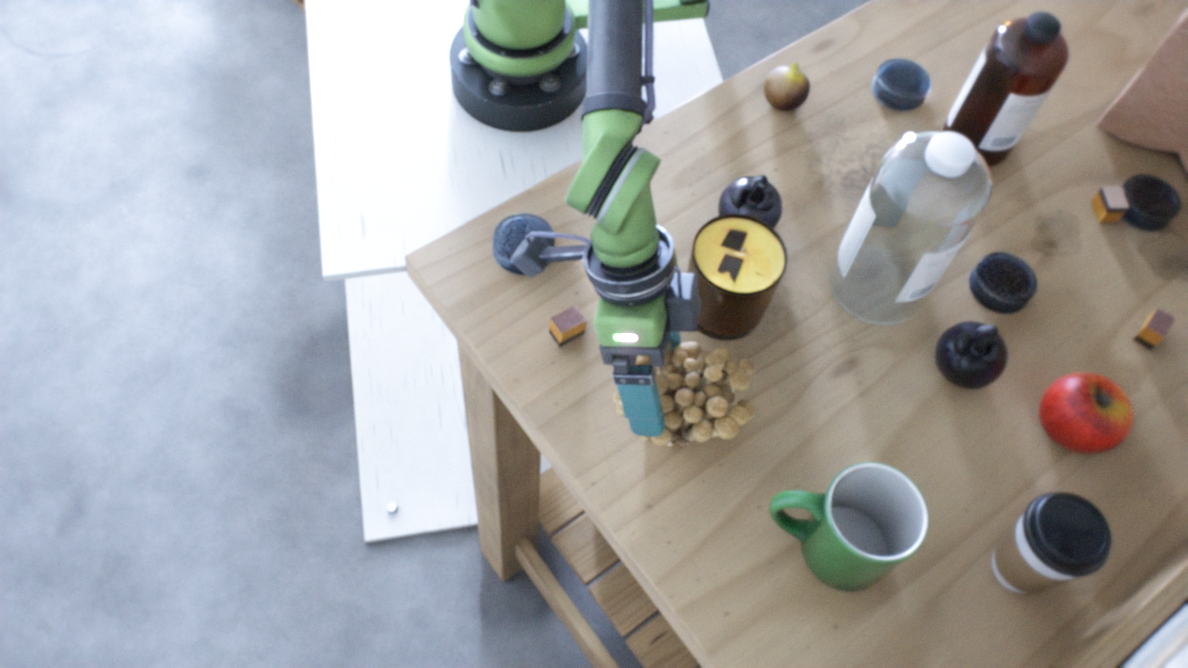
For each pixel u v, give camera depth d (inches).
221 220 80.71
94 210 80.52
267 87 87.77
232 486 69.93
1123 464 36.34
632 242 28.99
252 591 66.48
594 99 28.25
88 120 84.93
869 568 30.86
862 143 43.10
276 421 72.48
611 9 28.60
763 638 32.59
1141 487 35.93
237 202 81.65
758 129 43.17
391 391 73.57
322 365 74.88
